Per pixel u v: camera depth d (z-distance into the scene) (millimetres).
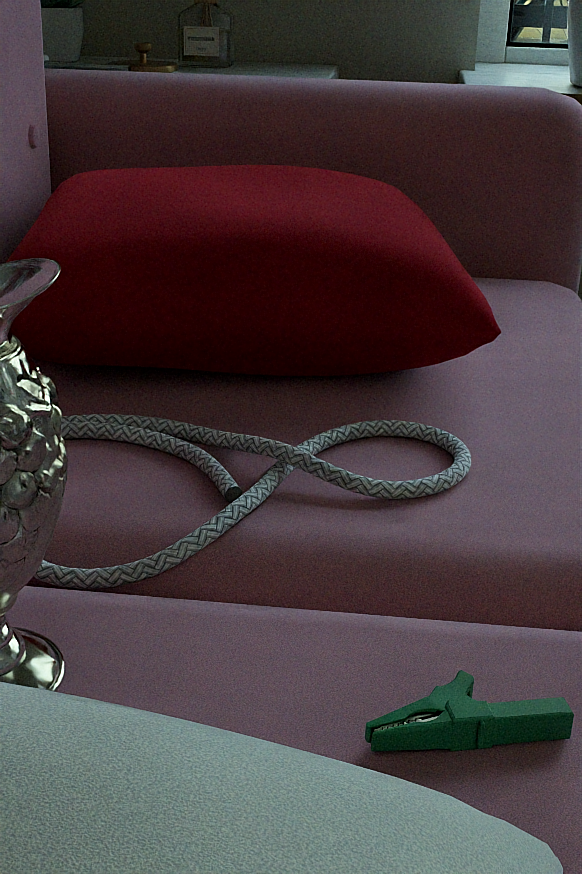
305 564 542
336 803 245
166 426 656
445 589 532
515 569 537
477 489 606
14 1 883
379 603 534
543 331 868
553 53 1562
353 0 1433
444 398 730
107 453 636
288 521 566
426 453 648
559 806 379
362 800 249
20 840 216
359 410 707
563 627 526
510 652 463
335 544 551
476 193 1025
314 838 231
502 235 1038
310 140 1024
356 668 450
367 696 433
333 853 228
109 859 213
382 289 699
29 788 229
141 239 704
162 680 439
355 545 550
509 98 1018
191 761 247
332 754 401
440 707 408
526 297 955
